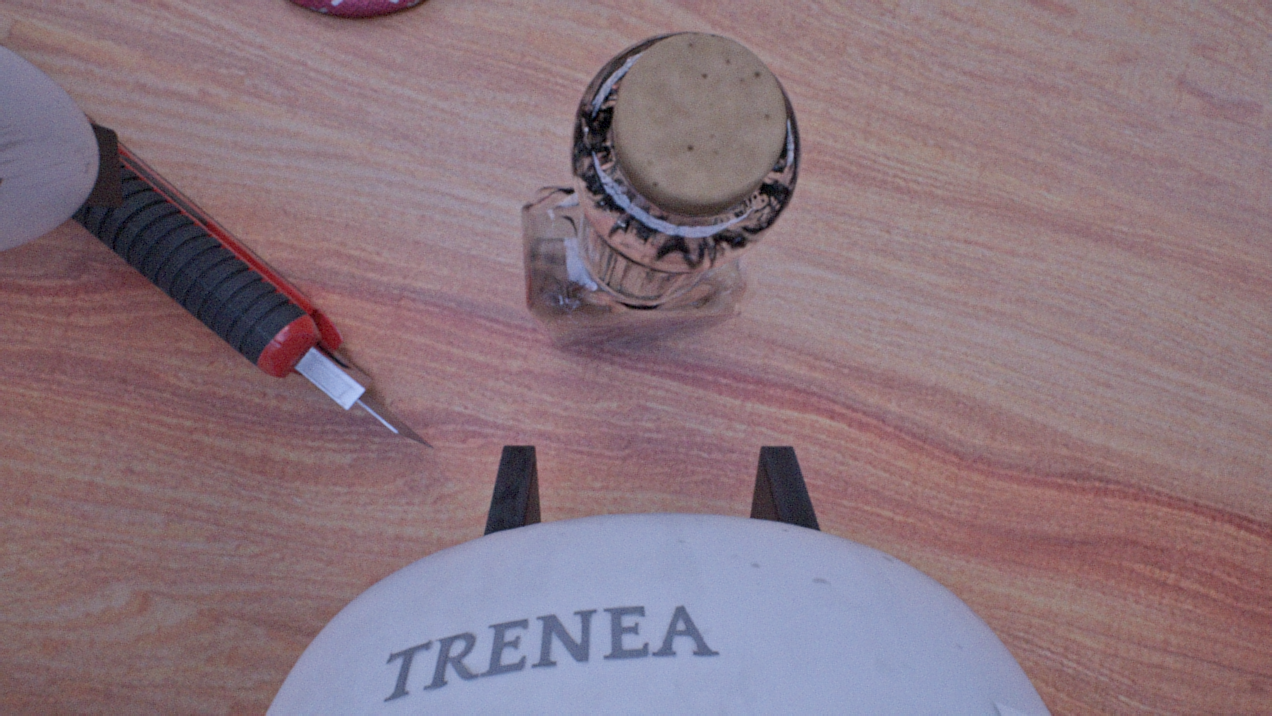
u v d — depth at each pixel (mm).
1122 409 260
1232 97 267
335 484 232
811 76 252
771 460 90
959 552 252
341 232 235
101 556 225
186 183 230
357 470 233
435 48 239
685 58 76
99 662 224
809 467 248
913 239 254
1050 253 259
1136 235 262
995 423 255
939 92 256
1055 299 258
